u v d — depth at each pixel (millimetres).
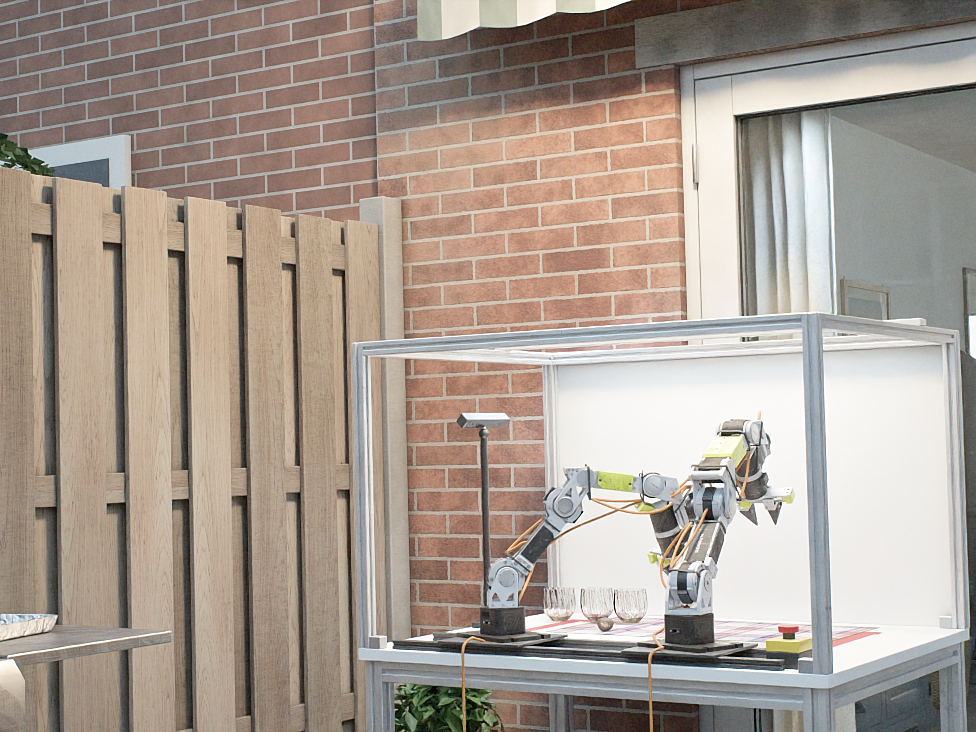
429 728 4414
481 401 4766
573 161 4621
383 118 4974
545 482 4456
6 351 3689
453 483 4811
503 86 4750
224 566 4245
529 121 4701
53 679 3805
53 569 3819
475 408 4776
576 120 4619
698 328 3329
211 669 4189
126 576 4008
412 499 4887
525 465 4683
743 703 3262
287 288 4553
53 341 3849
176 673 4134
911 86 4147
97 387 3910
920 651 3585
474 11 4580
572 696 4415
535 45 4696
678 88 4482
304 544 4518
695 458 4250
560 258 4637
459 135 4827
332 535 4614
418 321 4890
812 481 3186
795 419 4106
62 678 3787
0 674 2525
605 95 4572
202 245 4229
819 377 3189
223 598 4237
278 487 4433
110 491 3950
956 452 3857
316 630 4539
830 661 3177
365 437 3770
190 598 4187
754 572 4156
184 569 4173
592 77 4595
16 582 3684
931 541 3915
